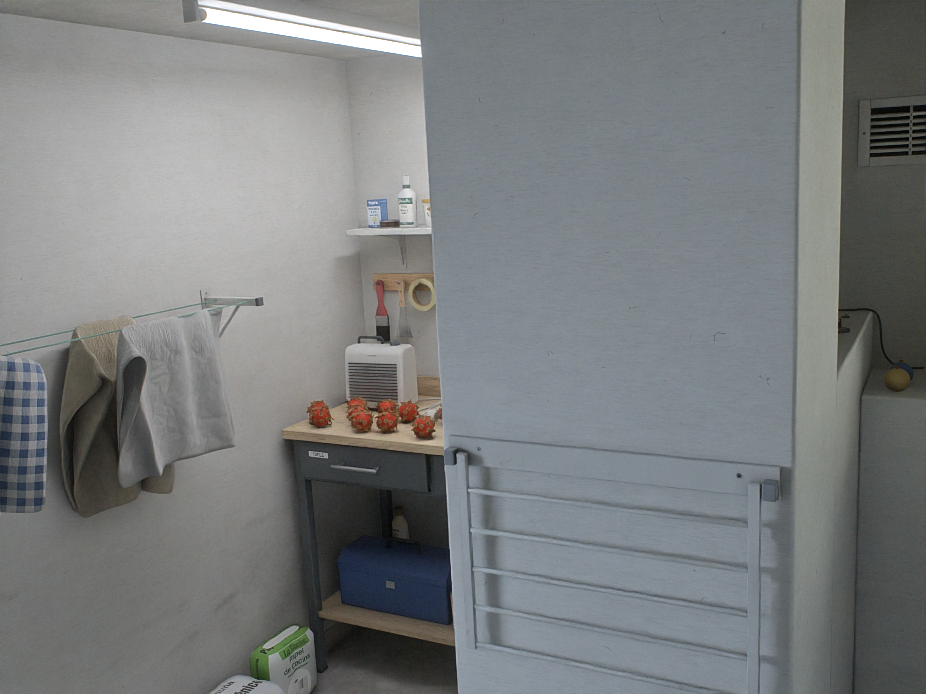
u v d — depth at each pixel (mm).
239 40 2685
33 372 1980
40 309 2215
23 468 1964
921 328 2577
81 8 2092
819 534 1681
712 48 1326
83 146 2305
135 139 2450
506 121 1492
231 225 2788
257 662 2851
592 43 1404
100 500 2335
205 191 2686
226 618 2836
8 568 2165
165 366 2314
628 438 1495
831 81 1580
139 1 2048
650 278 1430
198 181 2659
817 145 1455
